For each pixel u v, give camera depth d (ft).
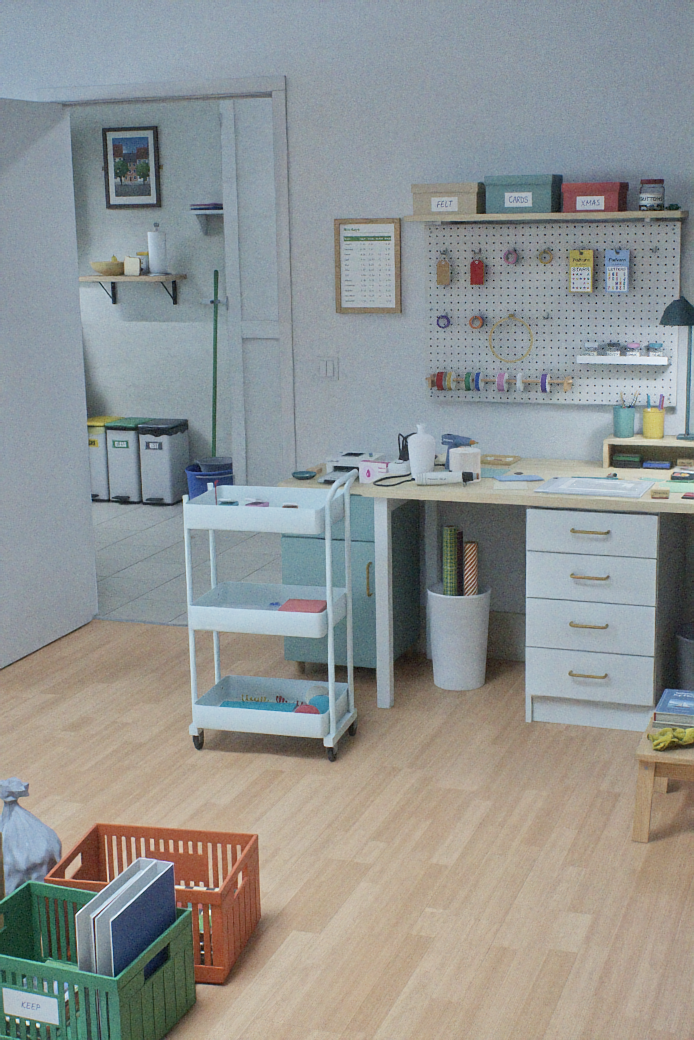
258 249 24.121
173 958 9.722
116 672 17.373
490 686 16.603
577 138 16.076
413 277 17.034
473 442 16.023
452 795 13.575
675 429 16.358
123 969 9.233
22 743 15.119
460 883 11.820
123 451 27.098
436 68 16.448
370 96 16.770
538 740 14.914
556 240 16.257
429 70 16.479
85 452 19.376
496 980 10.338
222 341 27.089
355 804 13.416
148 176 26.884
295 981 10.378
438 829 12.845
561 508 14.838
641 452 16.449
